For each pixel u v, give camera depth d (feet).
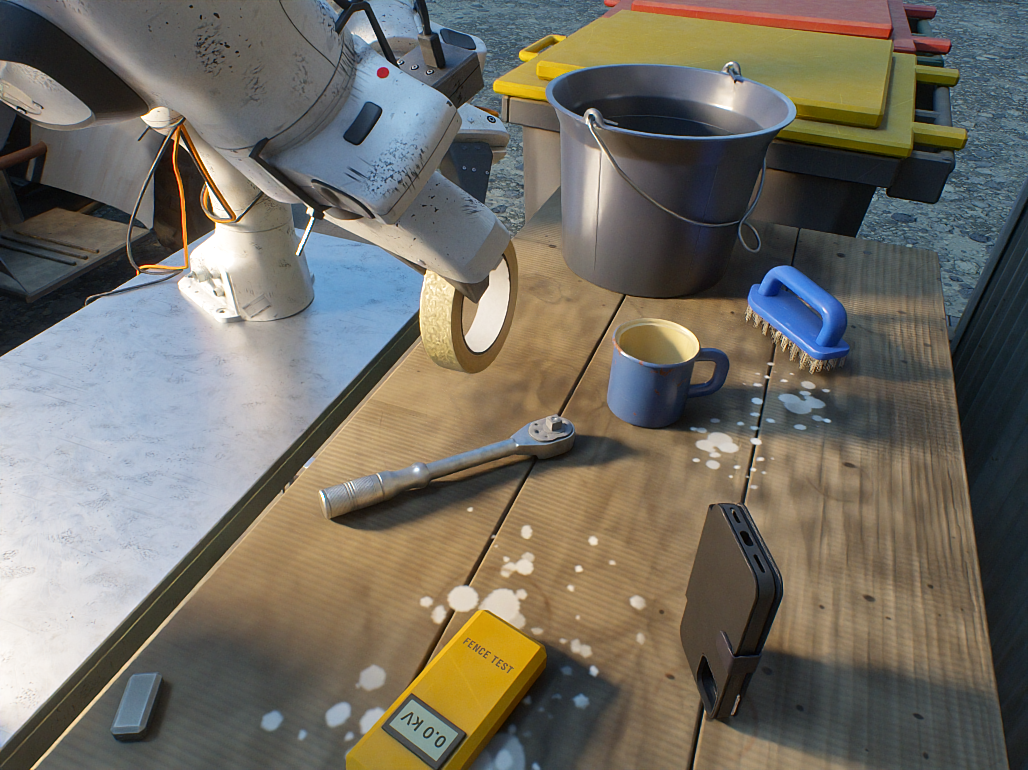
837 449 2.593
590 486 2.411
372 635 1.949
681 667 1.911
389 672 1.868
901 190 3.978
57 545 2.689
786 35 5.043
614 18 5.301
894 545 2.261
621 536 2.248
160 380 3.461
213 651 1.899
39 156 7.675
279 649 1.909
